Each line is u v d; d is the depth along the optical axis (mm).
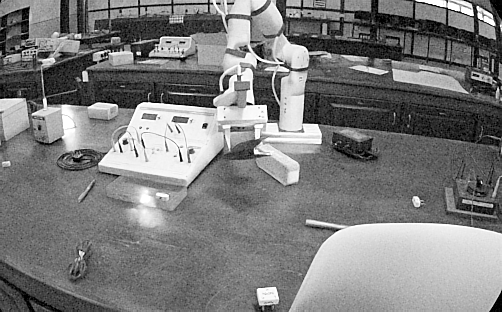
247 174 1253
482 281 271
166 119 1371
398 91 2557
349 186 1182
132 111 1873
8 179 1169
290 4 10387
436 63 9668
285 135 1492
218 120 1045
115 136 1555
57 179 1189
